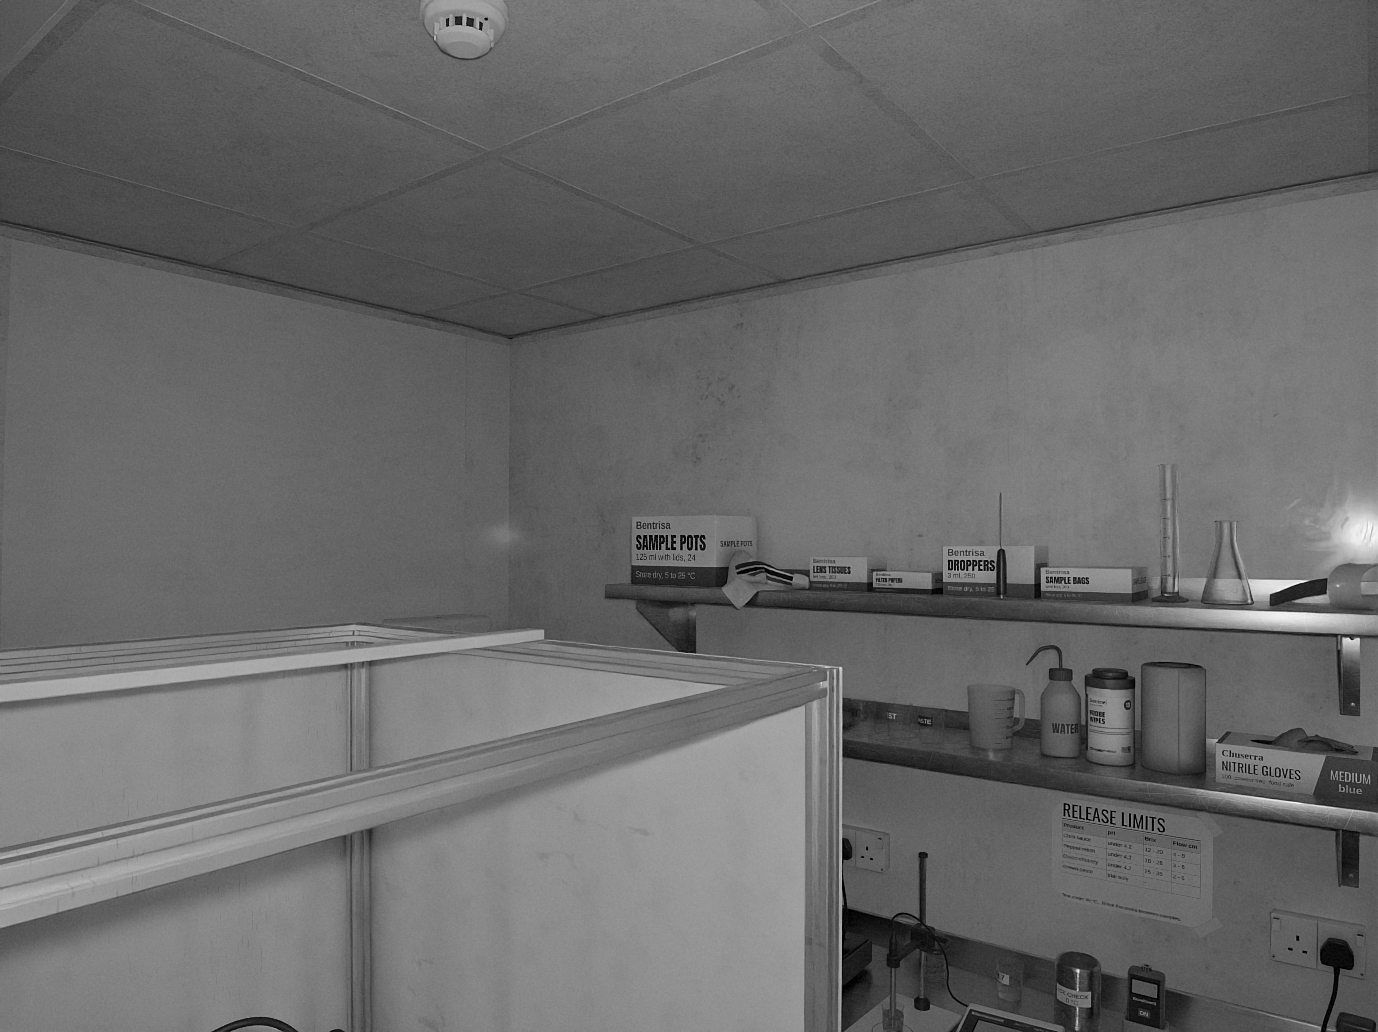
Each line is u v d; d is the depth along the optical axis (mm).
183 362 2082
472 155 1507
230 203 1710
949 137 1433
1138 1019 1597
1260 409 1640
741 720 892
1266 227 1637
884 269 2105
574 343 2713
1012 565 1750
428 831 1516
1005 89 1274
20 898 408
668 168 1563
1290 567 1606
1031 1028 1577
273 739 1500
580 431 2690
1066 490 1849
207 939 1403
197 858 471
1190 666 1603
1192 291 1712
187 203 1706
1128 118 1355
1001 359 1936
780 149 1485
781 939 1104
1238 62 1183
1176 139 1420
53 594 1861
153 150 1466
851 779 2129
